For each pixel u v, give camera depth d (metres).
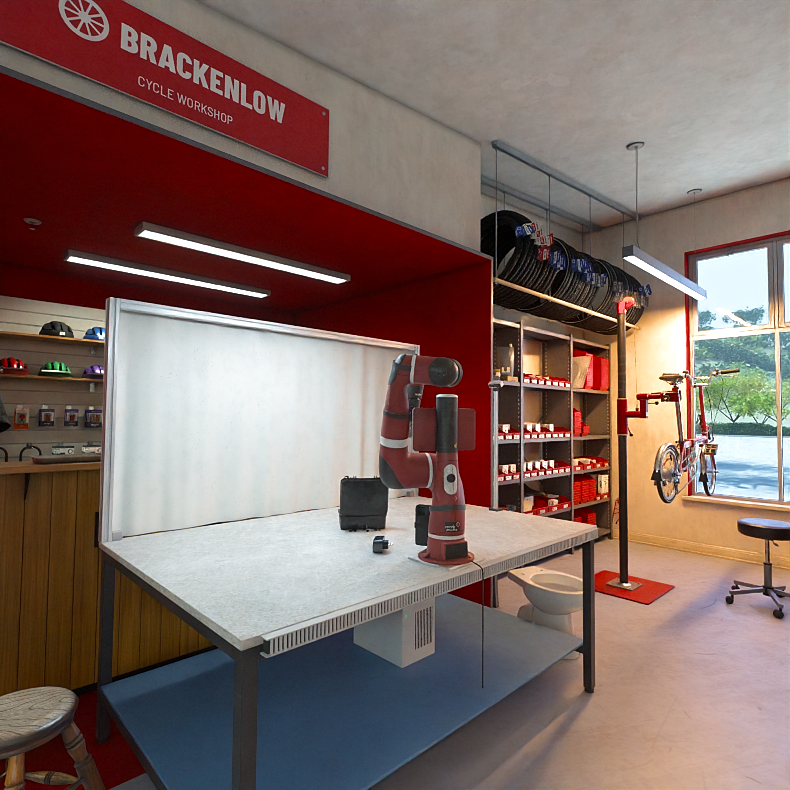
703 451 3.893
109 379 2.100
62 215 2.771
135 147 2.062
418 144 3.218
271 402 2.684
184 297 4.517
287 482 2.744
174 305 4.454
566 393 5.081
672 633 3.140
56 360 3.818
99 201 2.585
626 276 5.044
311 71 2.653
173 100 2.131
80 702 2.327
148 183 2.380
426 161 3.267
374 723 1.806
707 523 4.999
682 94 3.172
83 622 2.377
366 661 2.265
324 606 1.394
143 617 2.560
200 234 3.041
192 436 2.390
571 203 5.021
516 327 4.397
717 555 4.910
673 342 5.286
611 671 2.658
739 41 2.692
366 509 2.308
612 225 5.804
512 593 3.835
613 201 5.024
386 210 3.008
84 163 2.196
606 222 5.687
